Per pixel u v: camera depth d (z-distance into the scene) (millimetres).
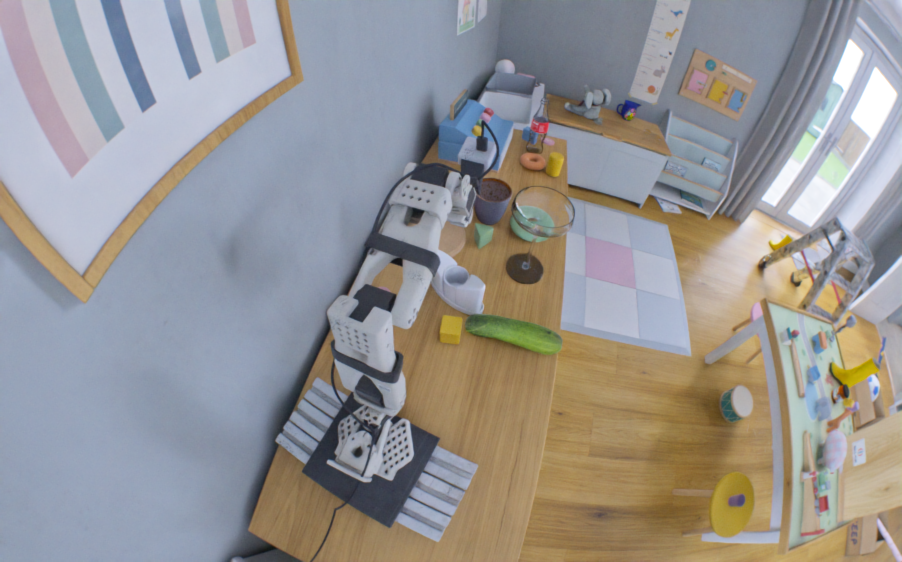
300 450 383
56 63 54
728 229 1882
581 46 1582
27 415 66
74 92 78
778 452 623
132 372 183
